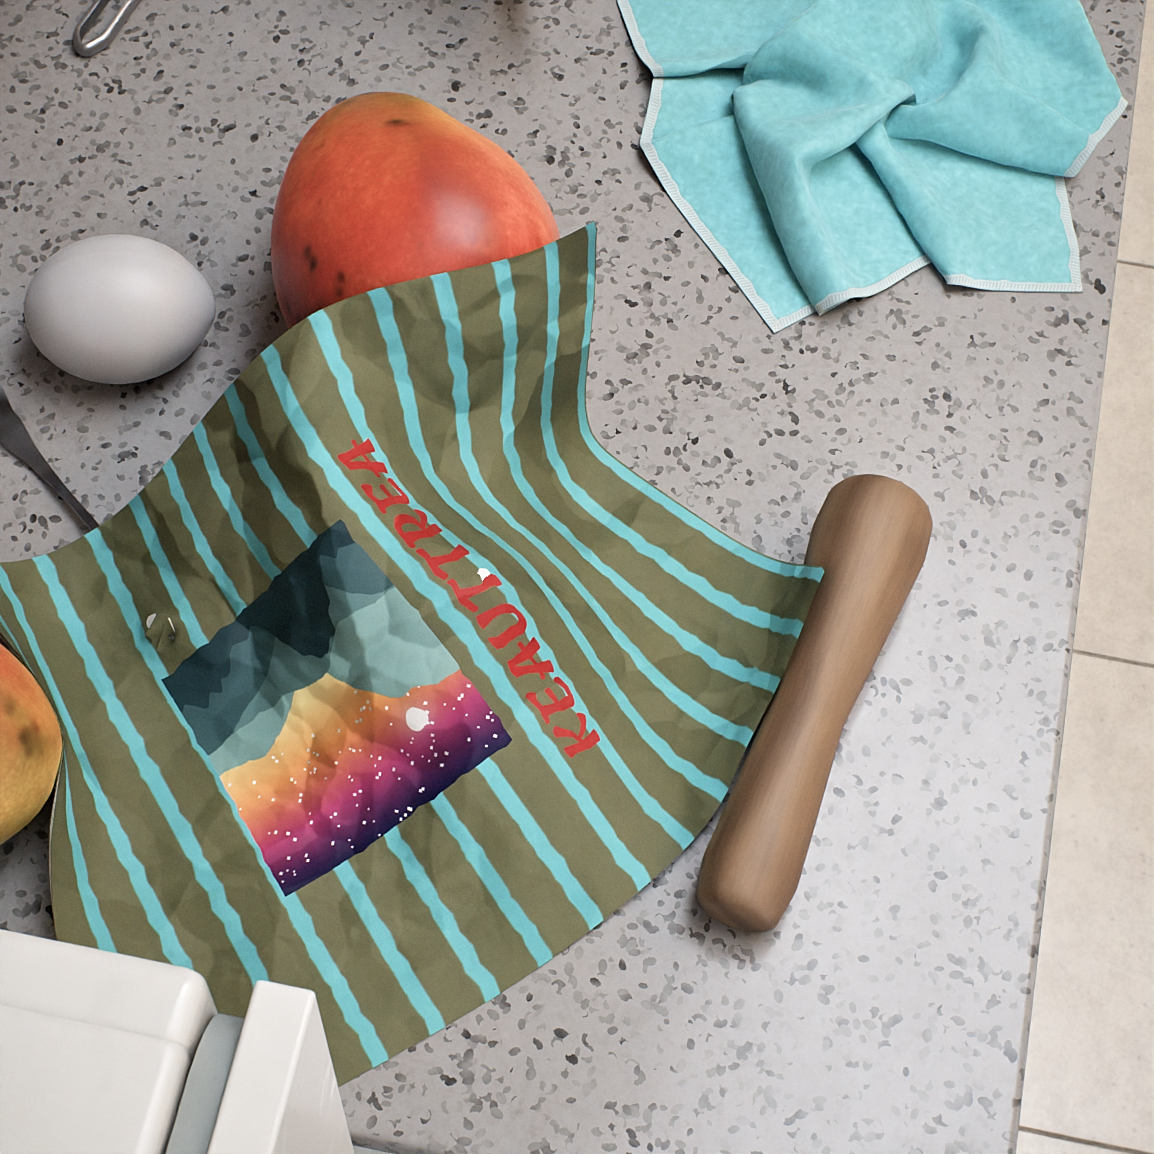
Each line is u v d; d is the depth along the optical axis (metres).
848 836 0.890
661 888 0.879
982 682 0.923
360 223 0.888
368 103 0.938
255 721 0.893
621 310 1.006
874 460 0.972
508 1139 0.832
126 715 0.907
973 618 0.937
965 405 0.986
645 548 0.948
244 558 0.887
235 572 0.891
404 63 1.071
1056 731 0.914
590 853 0.867
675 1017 0.855
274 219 0.938
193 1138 0.496
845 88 1.036
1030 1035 1.698
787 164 1.005
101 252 0.940
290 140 1.048
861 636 0.890
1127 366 1.983
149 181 1.035
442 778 0.866
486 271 0.883
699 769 0.896
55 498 0.956
